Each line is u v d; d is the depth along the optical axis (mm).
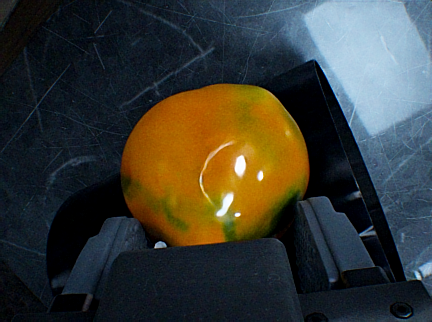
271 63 342
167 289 63
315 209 129
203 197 133
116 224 135
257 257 67
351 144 350
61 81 371
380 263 189
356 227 187
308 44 332
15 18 294
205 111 141
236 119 139
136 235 143
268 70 344
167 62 352
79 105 377
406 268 399
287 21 328
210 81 354
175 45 346
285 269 64
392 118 346
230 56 344
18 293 1650
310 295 87
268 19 329
